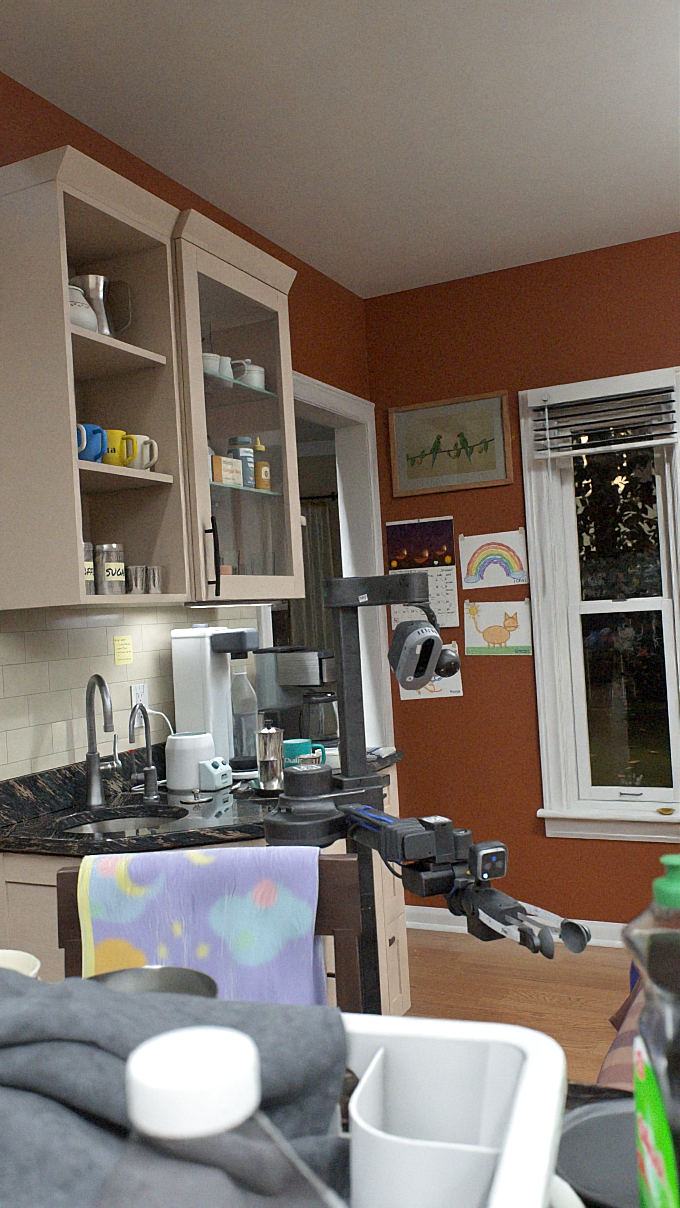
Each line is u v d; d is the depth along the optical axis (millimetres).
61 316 2094
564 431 3998
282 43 2344
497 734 4052
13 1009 666
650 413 3688
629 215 3526
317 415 3985
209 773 2535
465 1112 708
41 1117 629
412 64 2467
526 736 3999
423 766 4198
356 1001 1323
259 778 2461
